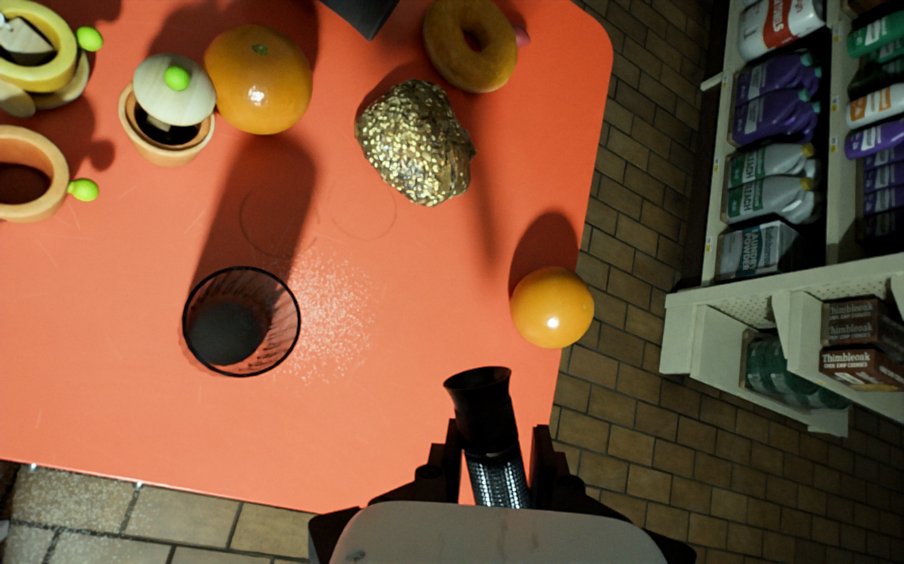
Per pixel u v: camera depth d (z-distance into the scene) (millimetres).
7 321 343
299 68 391
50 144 334
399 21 522
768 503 2038
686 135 2138
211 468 386
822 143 1908
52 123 371
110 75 393
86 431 355
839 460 2311
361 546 157
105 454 358
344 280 456
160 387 379
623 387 1770
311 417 425
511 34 542
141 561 1072
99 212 377
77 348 359
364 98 491
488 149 551
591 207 1824
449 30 504
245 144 433
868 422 2471
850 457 2355
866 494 2372
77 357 358
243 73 372
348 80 486
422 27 534
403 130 461
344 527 188
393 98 471
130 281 380
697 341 1780
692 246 1992
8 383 339
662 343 1881
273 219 435
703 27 2310
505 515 174
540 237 567
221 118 427
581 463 1639
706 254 1886
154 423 374
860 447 2406
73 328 360
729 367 1813
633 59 2050
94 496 1052
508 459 233
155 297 386
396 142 461
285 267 433
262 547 1181
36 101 359
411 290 485
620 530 170
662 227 1984
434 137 469
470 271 518
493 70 523
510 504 235
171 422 379
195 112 367
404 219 492
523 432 519
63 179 335
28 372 345
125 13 405
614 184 1895
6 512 986
